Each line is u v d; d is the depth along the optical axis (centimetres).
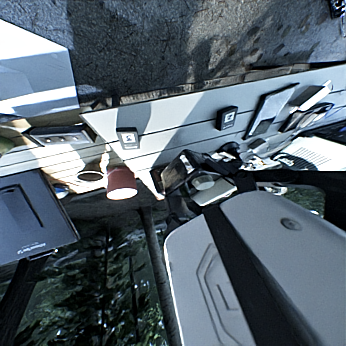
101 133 19.5
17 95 44.2
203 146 32.1
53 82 52.3
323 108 29.7
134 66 56.5
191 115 21.8
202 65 64.3
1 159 39.7
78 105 62.9
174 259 7.1
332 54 82.0
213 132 28.1
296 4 54.3
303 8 56.3
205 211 7.1
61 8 38.5
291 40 66.7
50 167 49.0
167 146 27.6
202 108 21.2
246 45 62.5
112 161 57.2
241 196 6.0
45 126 34.8
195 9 46.9
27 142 37.3
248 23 55.1
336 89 27.7
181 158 12.9
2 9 35.9
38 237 46.5
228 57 64.8
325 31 67.9
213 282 5.0
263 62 72.8
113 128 19.4
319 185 5.4
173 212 11.8
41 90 53.5
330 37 71.6
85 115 16.4
